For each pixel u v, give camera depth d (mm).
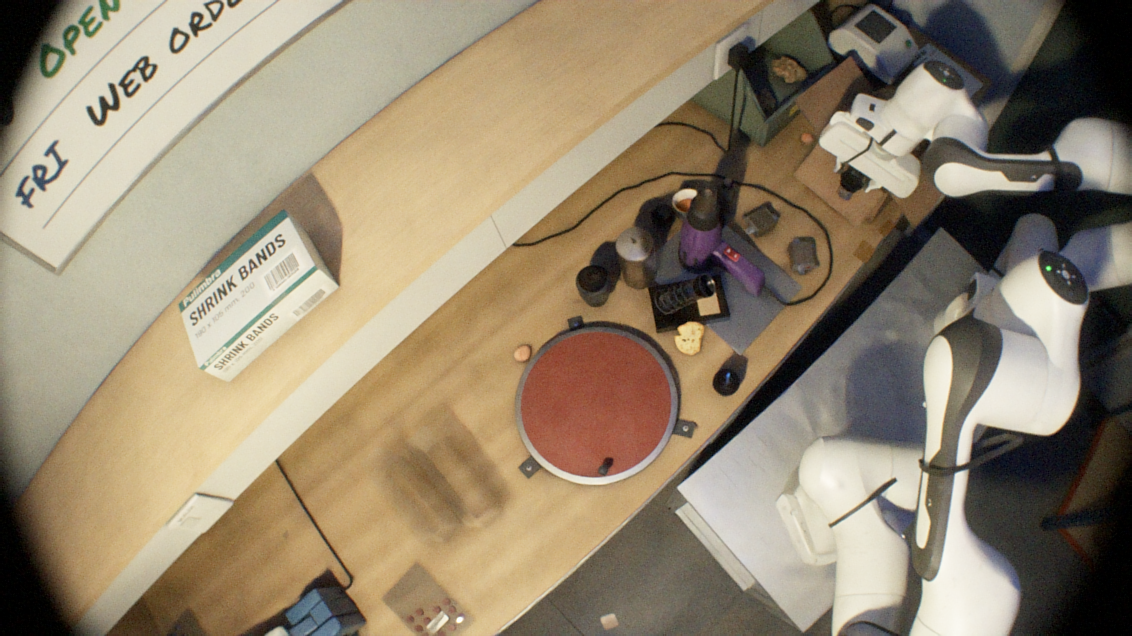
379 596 918
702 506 1054
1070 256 675
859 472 677
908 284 1166
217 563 976
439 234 702
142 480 624
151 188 614
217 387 664
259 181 756
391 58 780
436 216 714
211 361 614
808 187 1130
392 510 984
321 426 1073
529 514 949
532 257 1156
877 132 781
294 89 695
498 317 1113
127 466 636
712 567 1645
